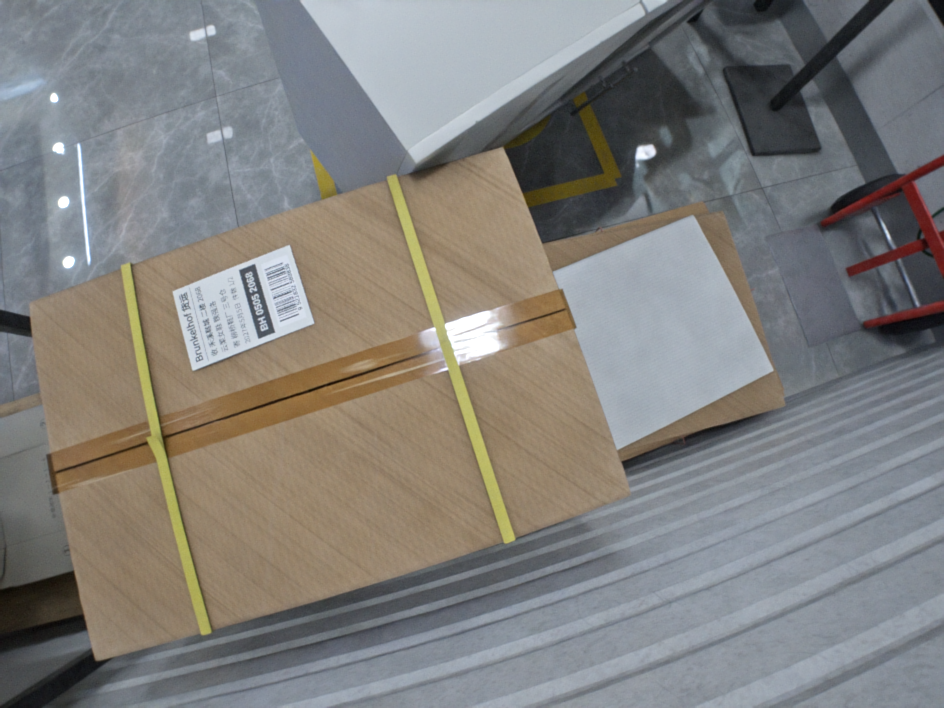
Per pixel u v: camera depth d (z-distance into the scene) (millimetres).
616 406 906
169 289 466
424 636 462
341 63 428
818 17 1203
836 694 221
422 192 485
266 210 1192
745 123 1236
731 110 1264
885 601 276
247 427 442
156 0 1314
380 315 462
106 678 541
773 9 1335
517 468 440
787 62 1300
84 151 1221
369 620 540
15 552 784
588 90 1265
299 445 440
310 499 432
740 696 247
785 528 437
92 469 435
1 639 912
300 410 445
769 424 903
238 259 472
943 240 890
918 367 921
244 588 417
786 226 1205
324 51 446
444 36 439
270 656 501
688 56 1294
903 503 396
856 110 1190
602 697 286
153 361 454
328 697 384
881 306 1171
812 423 805
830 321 1156
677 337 929
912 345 1154
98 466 436
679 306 941
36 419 827
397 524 430
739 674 264
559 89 707
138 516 427
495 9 447
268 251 473
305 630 558
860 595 293
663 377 917
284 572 421
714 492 633
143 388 444
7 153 1221
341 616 577
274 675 453
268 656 502
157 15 1303
